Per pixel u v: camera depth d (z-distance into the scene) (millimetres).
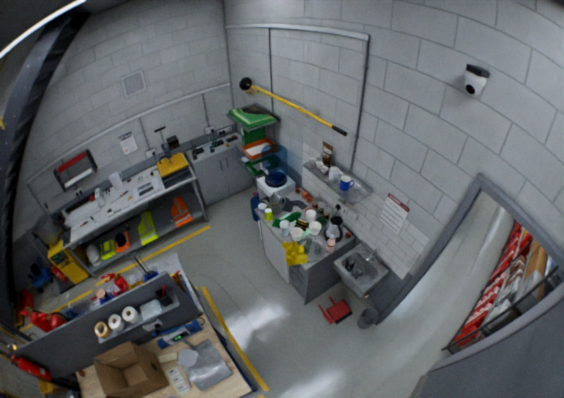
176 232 3548
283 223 2269
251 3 1870
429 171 1339
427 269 1635
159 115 2854
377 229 2024
